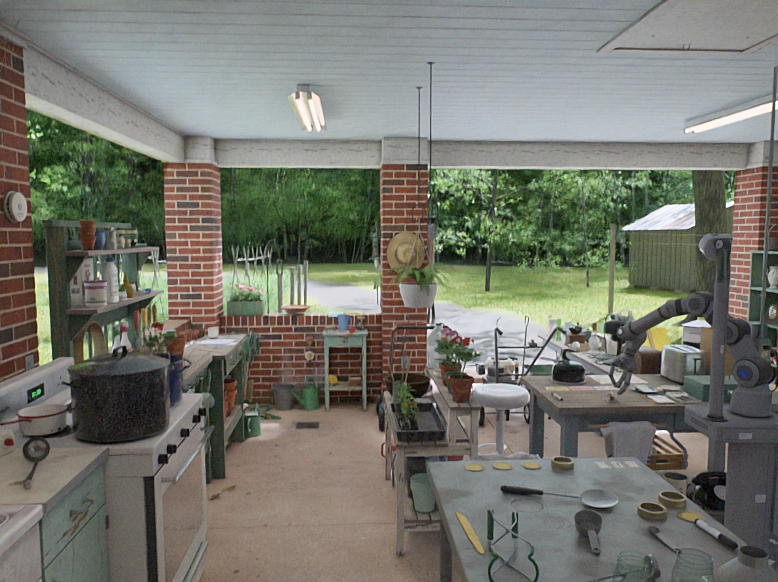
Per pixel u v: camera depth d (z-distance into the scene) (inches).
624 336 122.22
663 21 102.85
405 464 153.03
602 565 56.66
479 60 127.02
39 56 118.21
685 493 131.41
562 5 96.51
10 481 74.69
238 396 196.43
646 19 100.85
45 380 104.36
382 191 228.86
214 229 229.92
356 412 230.88
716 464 150.46
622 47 117.17
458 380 126.35
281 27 106.64
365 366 231.31
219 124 200.42
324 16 101.29
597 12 99.56
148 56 123.85
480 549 59.33
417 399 152.40
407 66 131.51
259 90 153.23
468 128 208.56
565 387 138.67
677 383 141.51
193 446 110.08
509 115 185.83
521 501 70.28
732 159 244.18
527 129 210.65
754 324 137.03
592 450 189.96
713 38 111.79
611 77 140.86
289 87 150.15
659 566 53.74
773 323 232.20
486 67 132.35
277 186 1741.61
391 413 138.43
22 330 110.65
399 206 229.06
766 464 100.55
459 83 146.37
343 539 134.68
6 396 92.46
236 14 100.30
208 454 164.07
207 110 177.99
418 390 154.75
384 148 226.95
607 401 127.10
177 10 98.46
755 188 240.17
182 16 101.18
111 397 87.72
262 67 132.15
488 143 237.19
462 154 237.59
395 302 232.29
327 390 231.28
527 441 198.31
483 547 59.96
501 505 69.25
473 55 123.67
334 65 130.66
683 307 111.64
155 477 88.59
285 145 233.27
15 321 108.32
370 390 243.50
